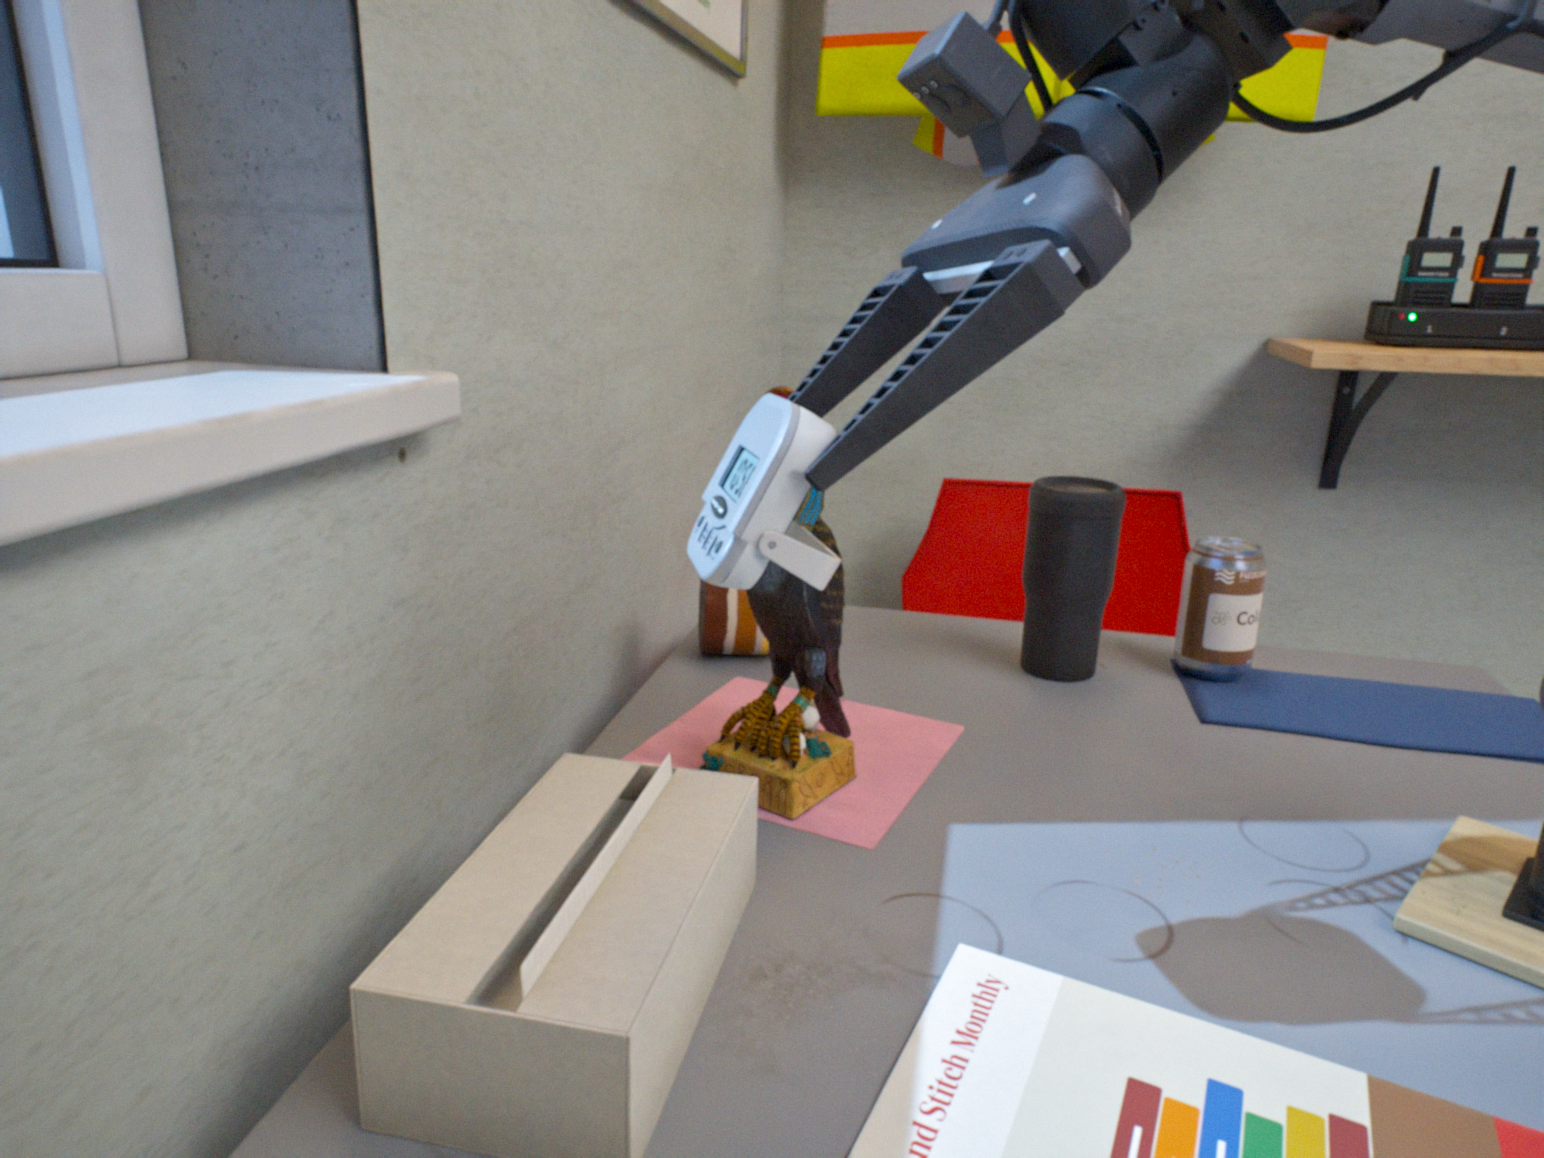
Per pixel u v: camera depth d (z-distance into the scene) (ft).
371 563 1.974
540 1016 1.363
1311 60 4.218
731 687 2.987
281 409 1.551
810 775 2.325
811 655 2.337
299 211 1.926
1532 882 2.019
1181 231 4.888
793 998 1.749
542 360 2.622
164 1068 1.583
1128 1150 1.468
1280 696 3.038
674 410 3.721
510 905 1.587
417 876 2.249
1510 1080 1.642
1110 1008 1.741
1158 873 2.146
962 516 5.005
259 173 1.922
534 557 2.678
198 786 1.590
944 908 2.004
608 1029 1.344
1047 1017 1.714
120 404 1.495
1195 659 3.117
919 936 1.919
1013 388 5.233
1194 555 3.098
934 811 2.354
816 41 5.000
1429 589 5.082
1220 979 1.836
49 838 1.347
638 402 3.343
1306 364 4.253
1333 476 5.019
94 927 1.430
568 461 2.836
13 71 1.767
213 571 1.578
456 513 2.268
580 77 2.704
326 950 1.951
